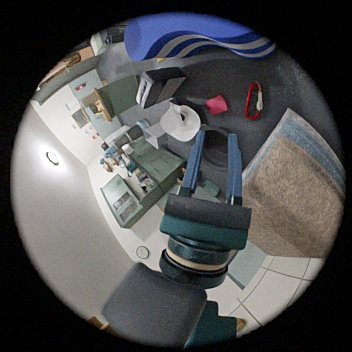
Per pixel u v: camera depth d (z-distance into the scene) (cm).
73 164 226.8
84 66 84.8
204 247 6.1
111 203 210.0
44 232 40.3
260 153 15.5
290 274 6.8
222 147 26.9
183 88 20.1
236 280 21.8
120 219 189.1
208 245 6.1
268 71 5.7
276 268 12.0
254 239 16.2
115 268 110.0
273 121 11.7
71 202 131.6
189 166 11.5
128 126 336.0
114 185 234.4
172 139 43.6
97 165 332.3
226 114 18.7
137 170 237.0
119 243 188.1
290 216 6.2
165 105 29.6
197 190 246.1
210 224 7.5
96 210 209.3
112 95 107.4
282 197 6.2
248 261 25.7
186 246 6.3
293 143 5.1
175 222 8.2
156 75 12.8
